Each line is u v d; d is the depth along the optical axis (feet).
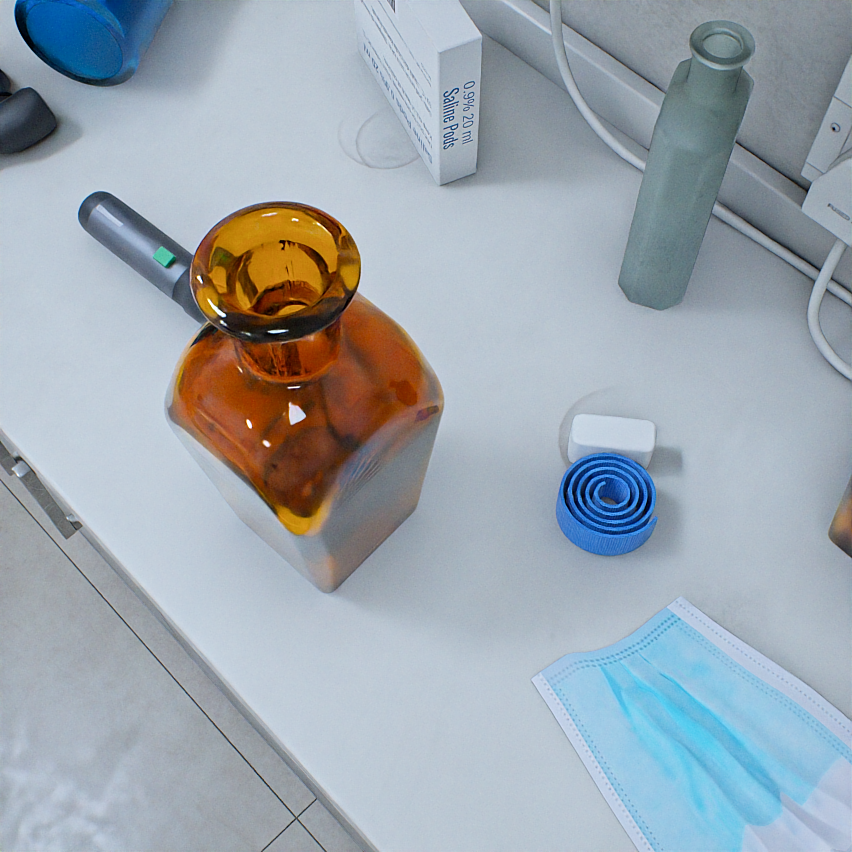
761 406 2.171
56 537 4.752
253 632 1.970
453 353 2.233
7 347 2.248
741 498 2.081
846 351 2.227
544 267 2.328
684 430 2.148
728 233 2.364
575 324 2.262
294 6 2.687
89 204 2.299
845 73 1.807
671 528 2.055
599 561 2.026
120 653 4.516
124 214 2.282
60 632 4.559
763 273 2.316
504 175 2.442
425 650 1.953
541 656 1.946
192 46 2.629
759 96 2.192
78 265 2.340
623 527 1.964
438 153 2.337
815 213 1.920
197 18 2.672
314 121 2.518
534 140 2.487
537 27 2.478
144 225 2.273
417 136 2.429
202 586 2.011
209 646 1.959
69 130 2.512
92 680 4.466
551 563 2.025
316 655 1.950
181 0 2.700
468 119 2.286
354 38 2.637
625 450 2.036
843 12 1.924
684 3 2.183
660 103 2.360
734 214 2.387
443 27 2.118
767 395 2.182
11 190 2.434
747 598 1.991
